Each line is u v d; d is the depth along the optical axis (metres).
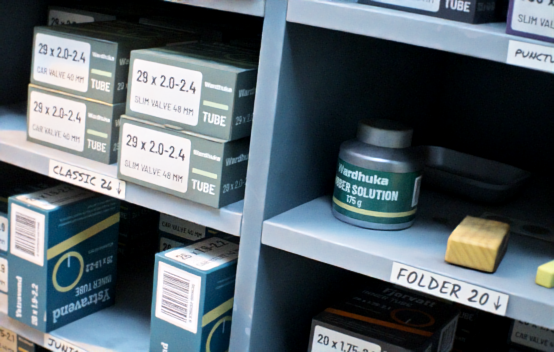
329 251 0.672
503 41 0.581
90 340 0.831
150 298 0.938
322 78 0.727
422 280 0.638
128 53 0.776
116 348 0.823
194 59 0.720
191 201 0.725
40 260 0.814
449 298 0.630
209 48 0.782
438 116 0.982
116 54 0.764
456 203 0.796
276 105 0.674
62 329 0.844
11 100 0.970
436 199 0.801
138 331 0.862
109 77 0.772
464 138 0.971
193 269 0.715
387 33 0.619
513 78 0.933
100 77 0.777
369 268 0.659
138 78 0.730
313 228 0.692
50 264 0.815
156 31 0.849
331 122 0.759
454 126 0.975
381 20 0.620
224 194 0.713
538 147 0.933
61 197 0.839
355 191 0.700
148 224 1.041
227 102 0.694
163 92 0.721
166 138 0.722
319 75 0.721
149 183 0.739
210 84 0.699
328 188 0.783
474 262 0.638
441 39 0.601
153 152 0.731
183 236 0.987
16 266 0.833
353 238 0.680
